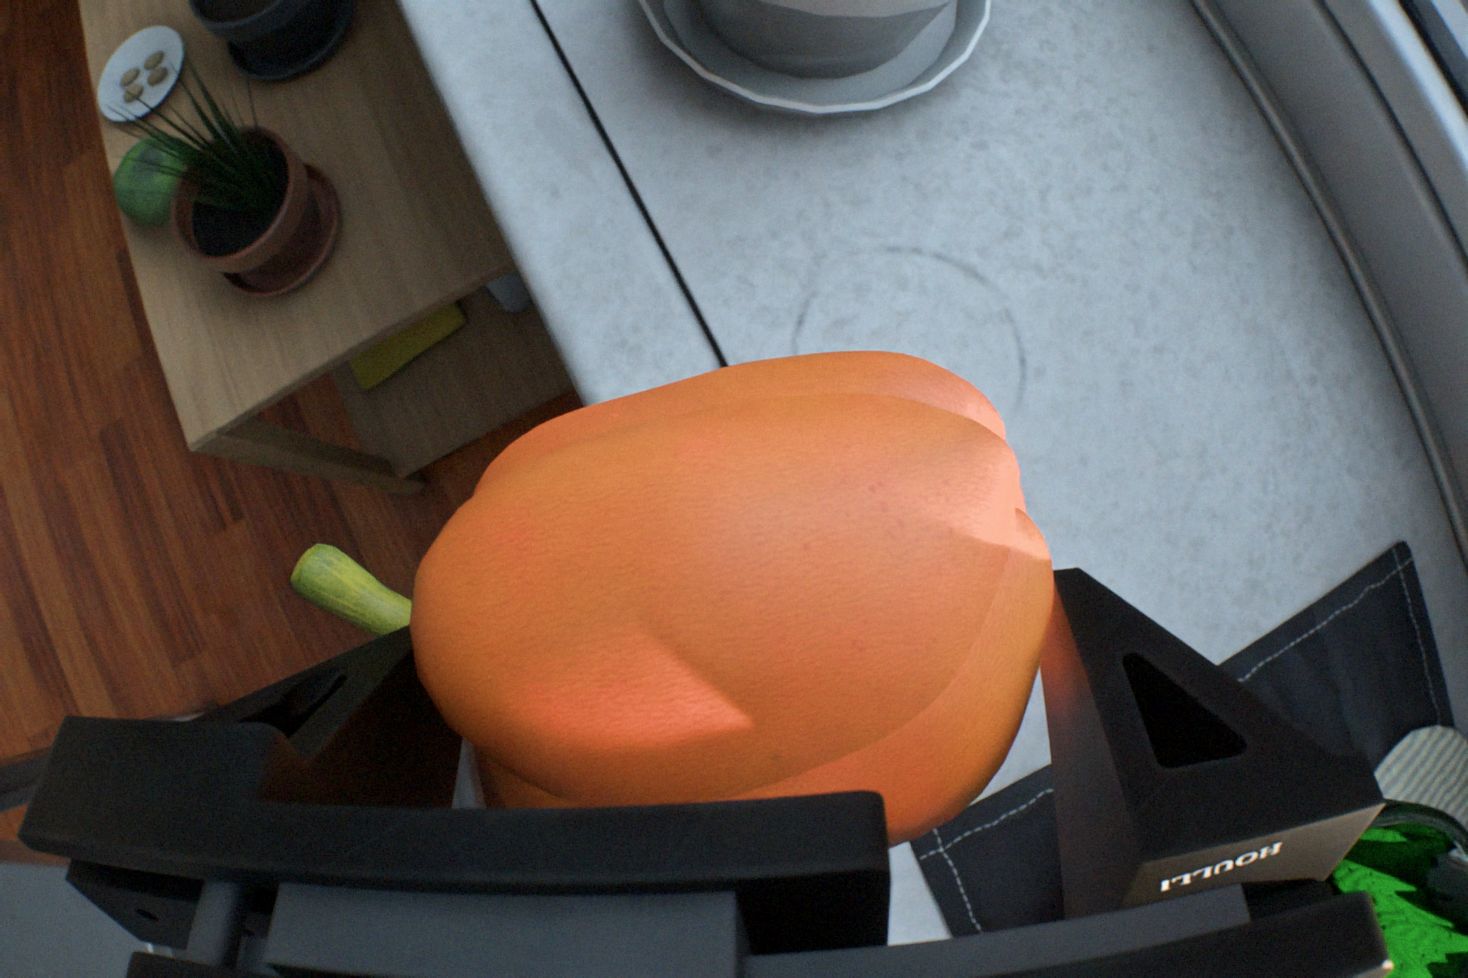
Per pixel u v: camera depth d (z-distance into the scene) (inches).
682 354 9.96
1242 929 2.24
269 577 43.59
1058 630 4.73
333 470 32.51
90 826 2.85
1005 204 10.22
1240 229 10.34
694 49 10.05
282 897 2.75
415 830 2.84
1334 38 8.78
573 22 10.19
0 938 12.95
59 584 42.96
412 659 4.63
